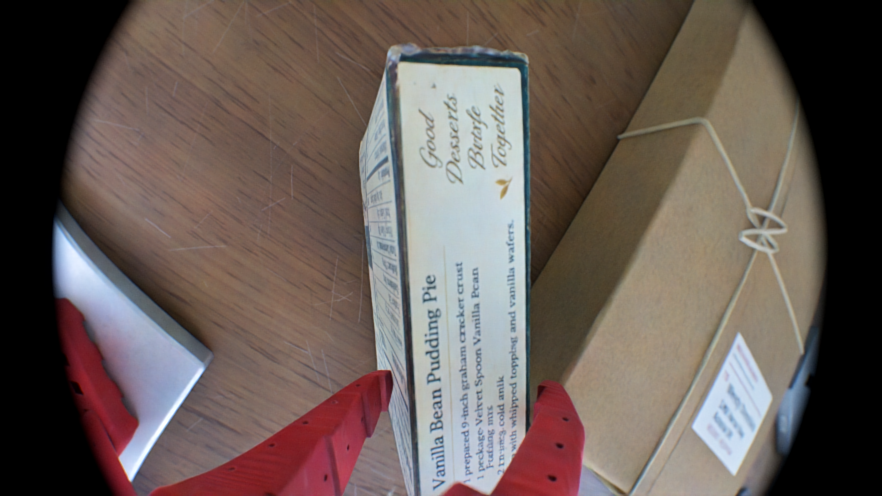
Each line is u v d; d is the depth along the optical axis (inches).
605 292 5.62
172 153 5.09
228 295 5.62
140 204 5.01
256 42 5.28
